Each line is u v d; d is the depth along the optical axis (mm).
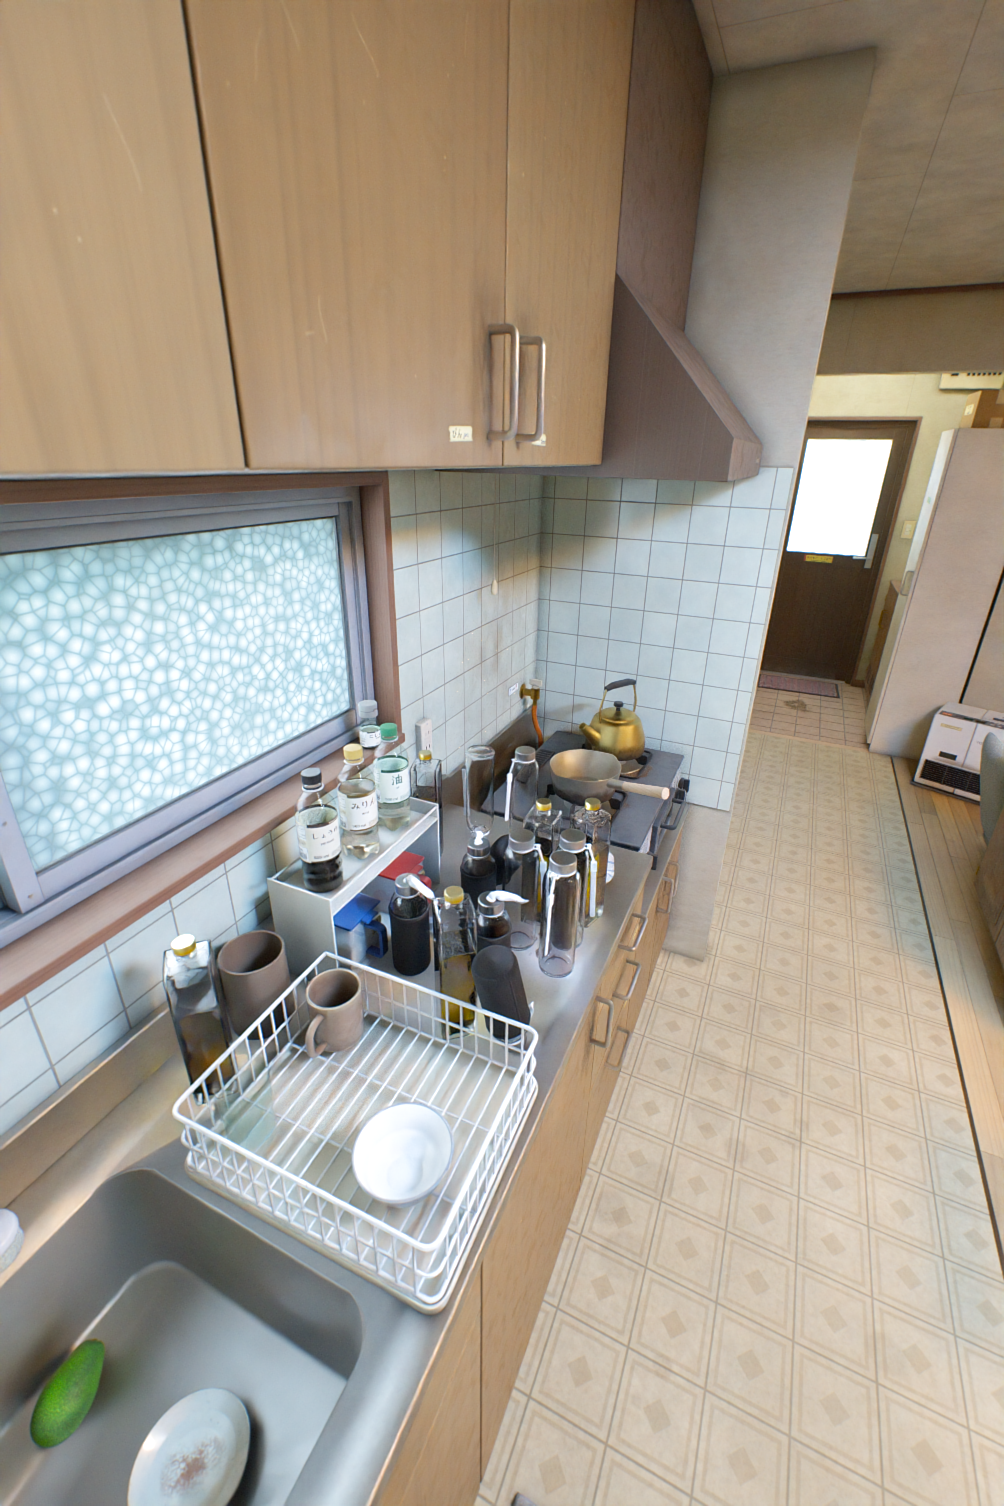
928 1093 1813
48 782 805
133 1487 669
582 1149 1381
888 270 2778
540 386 807
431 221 599
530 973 1125
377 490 1194
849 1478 1124
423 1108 804
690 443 1119
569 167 840
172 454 406
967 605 3453
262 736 1131
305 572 1152
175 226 381
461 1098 900
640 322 1084
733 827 3097
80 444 355
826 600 5006
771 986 2168
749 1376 1246
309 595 1172
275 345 463
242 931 1071
